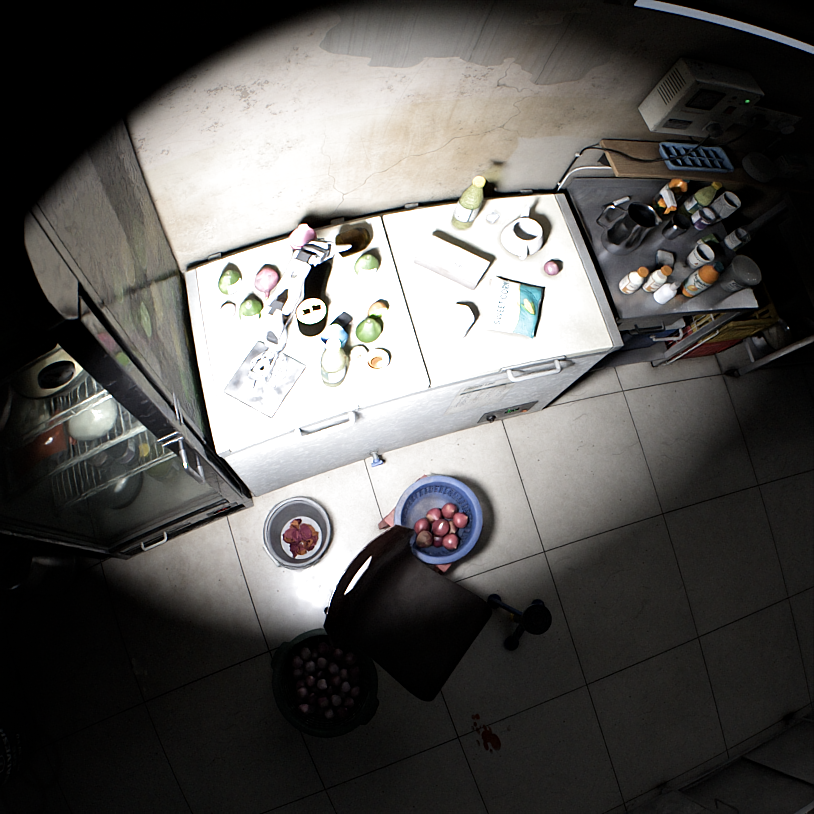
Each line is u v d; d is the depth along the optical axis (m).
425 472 2.375
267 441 1.463
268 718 2.220
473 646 2.493
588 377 2.584
